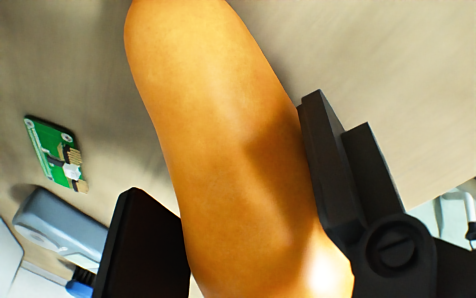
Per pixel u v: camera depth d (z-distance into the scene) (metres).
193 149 0.081
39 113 0.156
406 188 0.136
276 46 0.099
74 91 0.137
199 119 0.077
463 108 0.098
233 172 0.081
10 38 0.120
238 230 0.085
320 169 0.065
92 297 0.082
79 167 0.185
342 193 0.059
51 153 0.180
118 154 0.168
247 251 0.086
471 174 0.120
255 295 0.089
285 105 0.087
